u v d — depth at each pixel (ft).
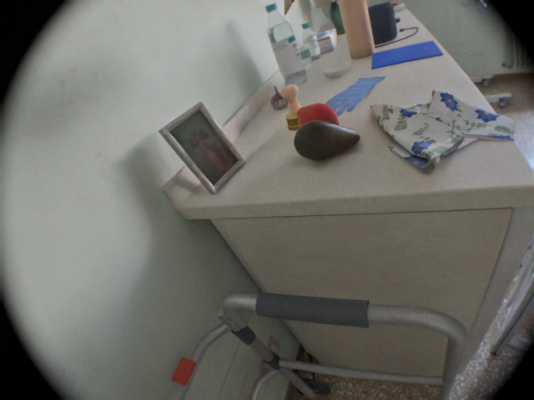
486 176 0.943
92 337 1.133
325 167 1.401
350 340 2.312
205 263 1.897
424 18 6.781
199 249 1.851
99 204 1.232
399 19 4.020
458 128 1.196
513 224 1.053
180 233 1.703
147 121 1.512
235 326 1.598
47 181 1.016
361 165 1.297
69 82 1.098
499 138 1.065
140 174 1.458
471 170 0.997
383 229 1.217
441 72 1.846
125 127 1.379
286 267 1.741
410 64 2.203
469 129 1.176
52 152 1.037
